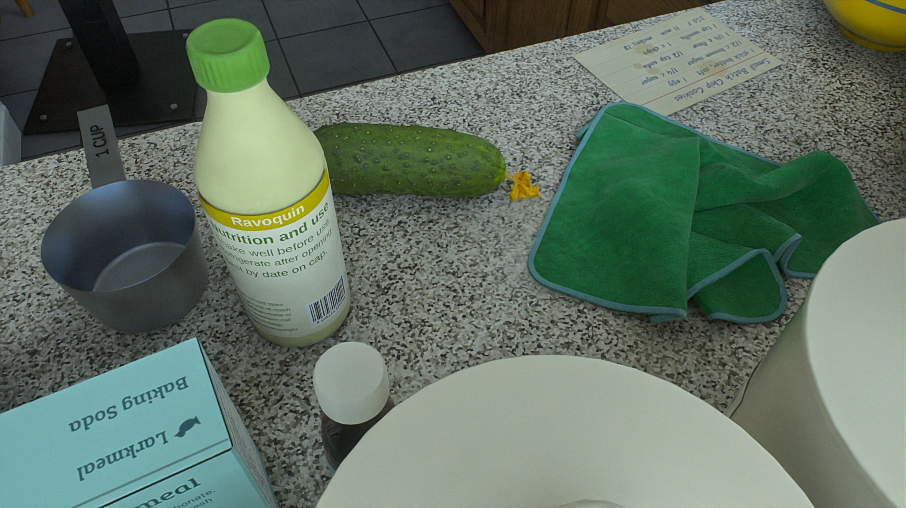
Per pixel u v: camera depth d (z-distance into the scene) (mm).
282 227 311
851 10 555
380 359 278
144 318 386
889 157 504
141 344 396
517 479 169
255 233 310
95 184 405
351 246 445
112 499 224
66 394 248
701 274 414
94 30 1842
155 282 366
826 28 612
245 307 377
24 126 1890
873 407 188
